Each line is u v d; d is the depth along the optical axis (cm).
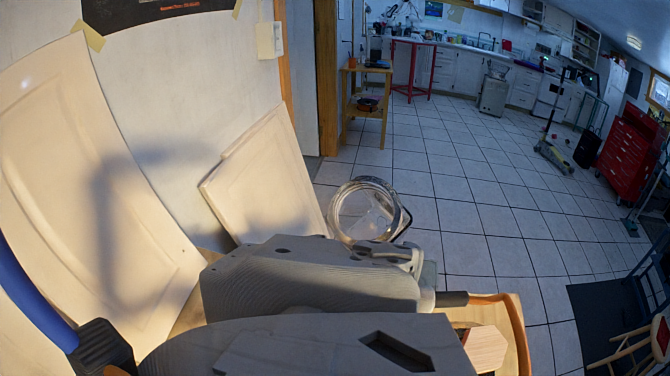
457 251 126.8
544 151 212.9
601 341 57.9
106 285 19.3
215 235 56.3
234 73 54.2
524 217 144.2
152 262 27.3
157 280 27.6
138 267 24.8
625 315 60.0
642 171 104.5
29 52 7.1
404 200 162.5
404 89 379.3
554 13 220.4
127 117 27.4
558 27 233.4
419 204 159.0
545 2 216.7
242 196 57.2
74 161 16.5
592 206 146.8
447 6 308.2
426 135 241.7
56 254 13.3
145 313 24.3
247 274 5.9
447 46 310.0
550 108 308.4
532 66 277.9
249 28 54.9
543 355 68.8
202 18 37.2
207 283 6.1
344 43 187.4
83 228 17.5
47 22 7.8
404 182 178.2
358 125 258.6
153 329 24.7
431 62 332.4
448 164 198.1
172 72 34.6
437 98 350.9
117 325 19.2
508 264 115.5
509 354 24.2
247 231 57.9
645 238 99.2
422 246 131.3
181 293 31.5
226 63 49.9
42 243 11.5
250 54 59.1
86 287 16.4
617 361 40.9
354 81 240.9
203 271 6.3
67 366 9.3
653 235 96.5
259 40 59.7
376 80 372.0
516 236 131.3
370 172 188.6
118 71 23.2
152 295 26.2
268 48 61.0
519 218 143.8
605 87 227.1
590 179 182.1
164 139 36.5
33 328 6.9
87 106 17.4
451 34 338.0
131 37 23.2
